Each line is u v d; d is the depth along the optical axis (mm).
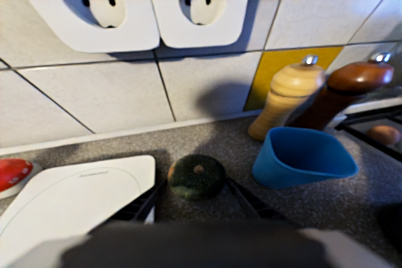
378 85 149
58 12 97
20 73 150
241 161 215
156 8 108
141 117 246
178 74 194
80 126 230
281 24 171
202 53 178
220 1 121
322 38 200
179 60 178
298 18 169
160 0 104
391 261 125
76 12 104
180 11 112
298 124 239
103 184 171
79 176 180
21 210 149
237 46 181
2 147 229
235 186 142
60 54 144
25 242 128
